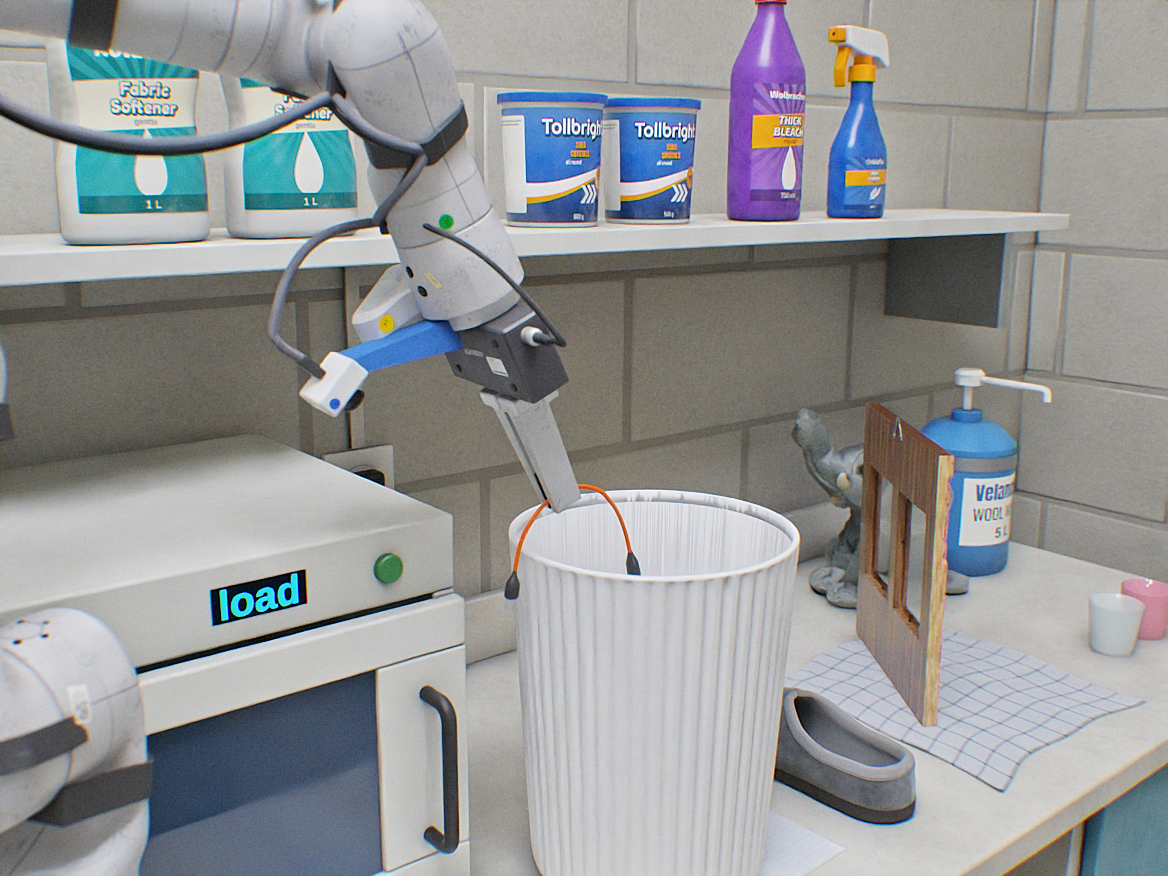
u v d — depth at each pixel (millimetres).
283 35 703
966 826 1055
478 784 1125
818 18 1612
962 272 1699
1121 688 1338
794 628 1514
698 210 1532
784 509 1752
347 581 848
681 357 1558
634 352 1504
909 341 1877
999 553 1712
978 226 1521
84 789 589
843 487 1549
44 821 581
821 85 1640
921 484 1229
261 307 1175
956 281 1708
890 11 1706
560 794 901
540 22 1325
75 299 1060
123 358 1096
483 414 1371
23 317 1034
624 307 1482
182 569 770
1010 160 1974
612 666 846
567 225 1144
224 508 908
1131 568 2004
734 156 1310
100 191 851
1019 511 2159
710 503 1025
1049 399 1617
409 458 1317
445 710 862
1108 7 1901
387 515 893
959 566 1702
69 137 580
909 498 1269
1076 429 2049
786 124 1294
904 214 1582
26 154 1011
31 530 849
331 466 1038
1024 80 1957
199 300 1133
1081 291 2007
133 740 620
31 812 567
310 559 826
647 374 1525
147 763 626
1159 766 1221
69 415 1074
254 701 797
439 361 1320
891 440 1327
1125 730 1237
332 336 1230
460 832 935
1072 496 2071
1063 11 1961
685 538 1040
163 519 879
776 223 1280
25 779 552
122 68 843
